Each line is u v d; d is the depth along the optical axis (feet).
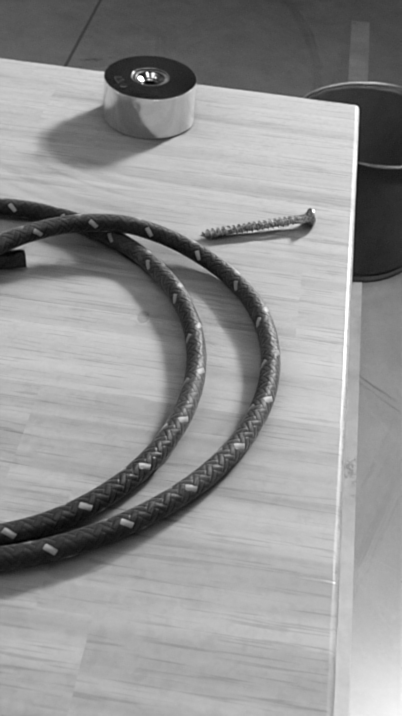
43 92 1.551
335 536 0.956
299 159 1.461
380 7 9.168
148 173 1.403
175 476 0.995
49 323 1.152
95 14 8.600
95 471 0.992
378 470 4.954
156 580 0.903
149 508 0.934
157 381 1.094
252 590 0.903
